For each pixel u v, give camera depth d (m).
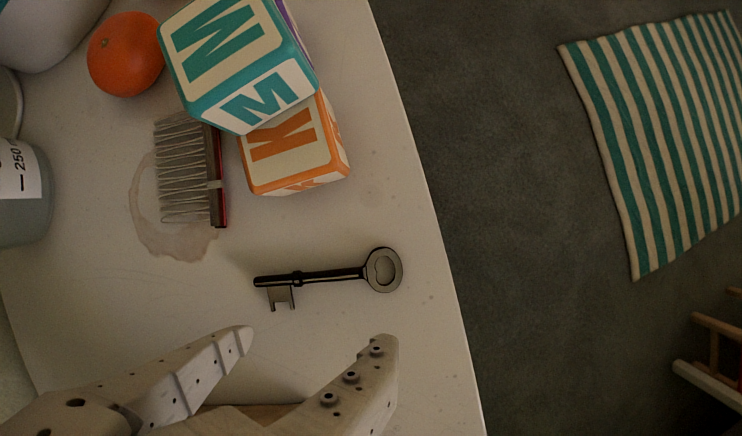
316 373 0.172
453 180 0.892
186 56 0.084
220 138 0.166
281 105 0.114
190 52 0.084
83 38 0.166
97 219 0.174
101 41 0.130
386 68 0.159
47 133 0.174
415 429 0.171
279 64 0.086
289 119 0.123
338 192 0.164
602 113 0.838
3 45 0.120
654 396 0.893
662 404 0.893
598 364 0.900
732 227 0.832
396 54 0.877
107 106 0.169
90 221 0.175
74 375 0.186
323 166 0.124
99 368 0.183
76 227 0.176
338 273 0.160
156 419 0.068
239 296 0.171
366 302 0.167
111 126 0.170
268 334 0.172
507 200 0.886
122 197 0.172
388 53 0.878
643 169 0.844
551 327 0.902
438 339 0.166
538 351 0.909
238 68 0.083
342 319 0.169
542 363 0.910
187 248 0.171
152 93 0.167
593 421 0.913
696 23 0.774
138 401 0.063
